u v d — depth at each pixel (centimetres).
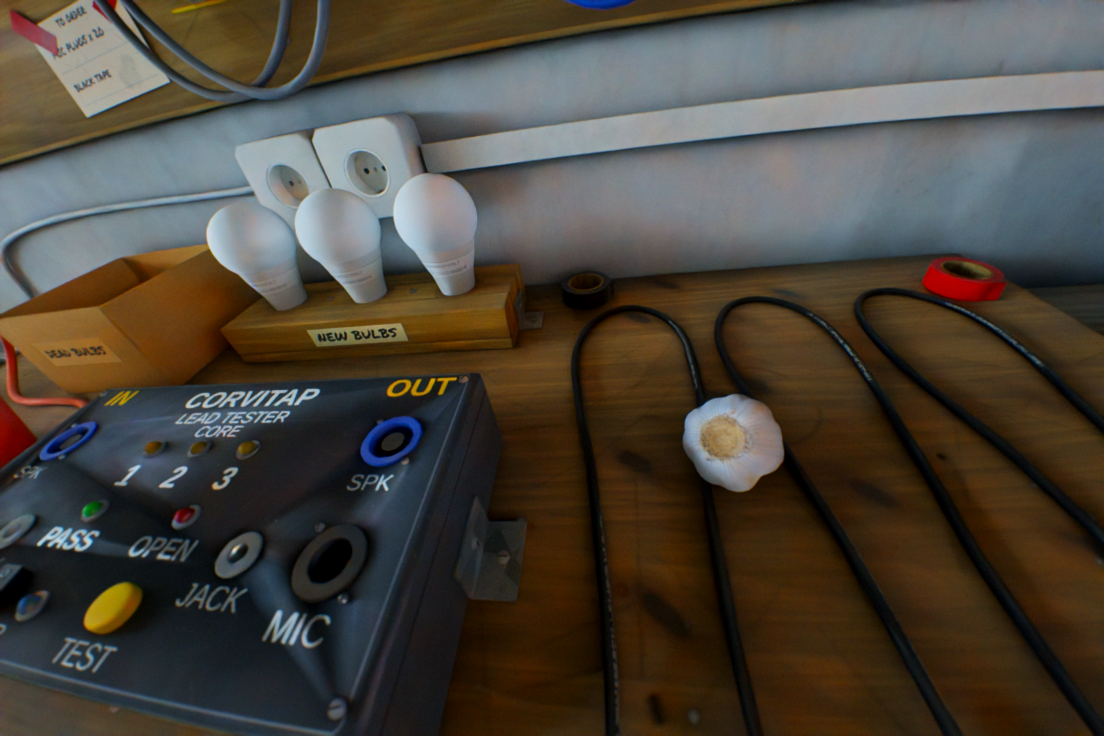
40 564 14.8
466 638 16.7
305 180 34.5
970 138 31.4
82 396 37.9
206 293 39.8
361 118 34.8
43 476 19.3
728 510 19.8
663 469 22.3
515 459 24.4
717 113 30.9
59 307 38.3
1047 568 15.2
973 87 27.9
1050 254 36.9
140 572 14.1
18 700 16.0
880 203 35.6
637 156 35.1
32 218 44.0
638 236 39.9
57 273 49.2
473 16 28.2
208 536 15.2
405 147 32.7
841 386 25.5
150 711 10.5
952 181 33.7
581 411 26.2
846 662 14.1
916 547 16.9
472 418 19.9
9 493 18.5
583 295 36.9
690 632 15.7
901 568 16.3
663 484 21.5
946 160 32.7
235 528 15.3
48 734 14.8
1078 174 32.1
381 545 14.0
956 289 30.8
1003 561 15.8
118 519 16.4
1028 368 24.2
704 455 19.0
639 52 30.1
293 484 16.8
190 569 14.0
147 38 30.1
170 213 42.3
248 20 29.1
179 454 19.4
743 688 13.5
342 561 14.8
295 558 14.0
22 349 34.8
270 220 32.9
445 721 14.4
